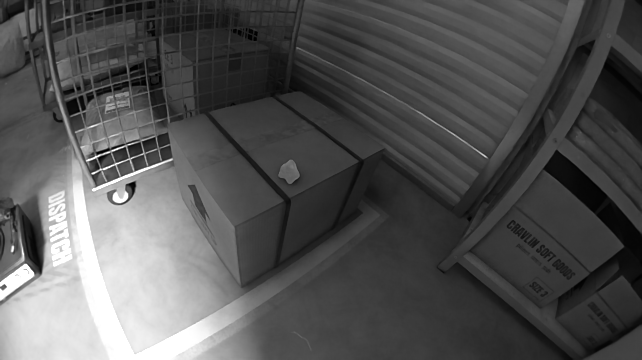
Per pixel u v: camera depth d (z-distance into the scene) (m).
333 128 0.778
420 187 1.154
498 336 0.618
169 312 0.528
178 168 0.680
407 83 1.053
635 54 0.213
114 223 0.666
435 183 1.110
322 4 1.203
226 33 0.951
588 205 0.608
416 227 0.965
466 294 0.750
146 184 0.828
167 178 0.878
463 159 0.975
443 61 0.899
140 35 2.240
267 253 0.619
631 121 0.435
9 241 0.348
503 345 0.588
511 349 0.573
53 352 0.274
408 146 1.152
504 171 0.887
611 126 0.324
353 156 0.688
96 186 0.578
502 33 0.698
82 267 0.510
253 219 0.477
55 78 0.343
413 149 1.139
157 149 0.698
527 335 0.612
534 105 0.683
